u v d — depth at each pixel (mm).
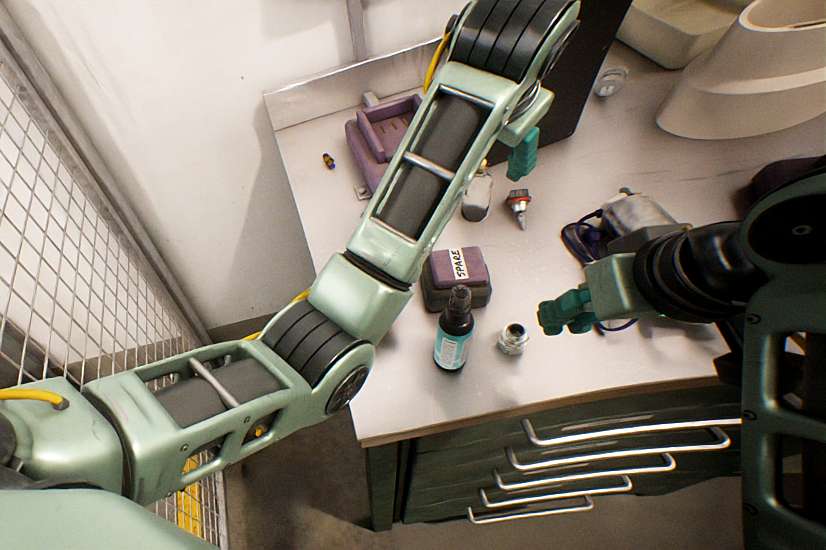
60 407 288
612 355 485
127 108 937
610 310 333
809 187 239
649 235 327
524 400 501
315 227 768
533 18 292
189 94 912
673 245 300
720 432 585
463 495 915
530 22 293
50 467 253
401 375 583
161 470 309
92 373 1793
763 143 545
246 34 810
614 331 496
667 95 596
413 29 786
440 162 351
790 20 543
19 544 143
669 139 590
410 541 1197
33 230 1209
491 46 311
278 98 880
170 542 152
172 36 815
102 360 1718
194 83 892
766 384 261
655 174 572
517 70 308
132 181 1089
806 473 261
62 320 1525
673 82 633
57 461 254
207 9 774
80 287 1395
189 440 310
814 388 252
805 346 256
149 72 874
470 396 531
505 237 615
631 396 538
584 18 517
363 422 573
